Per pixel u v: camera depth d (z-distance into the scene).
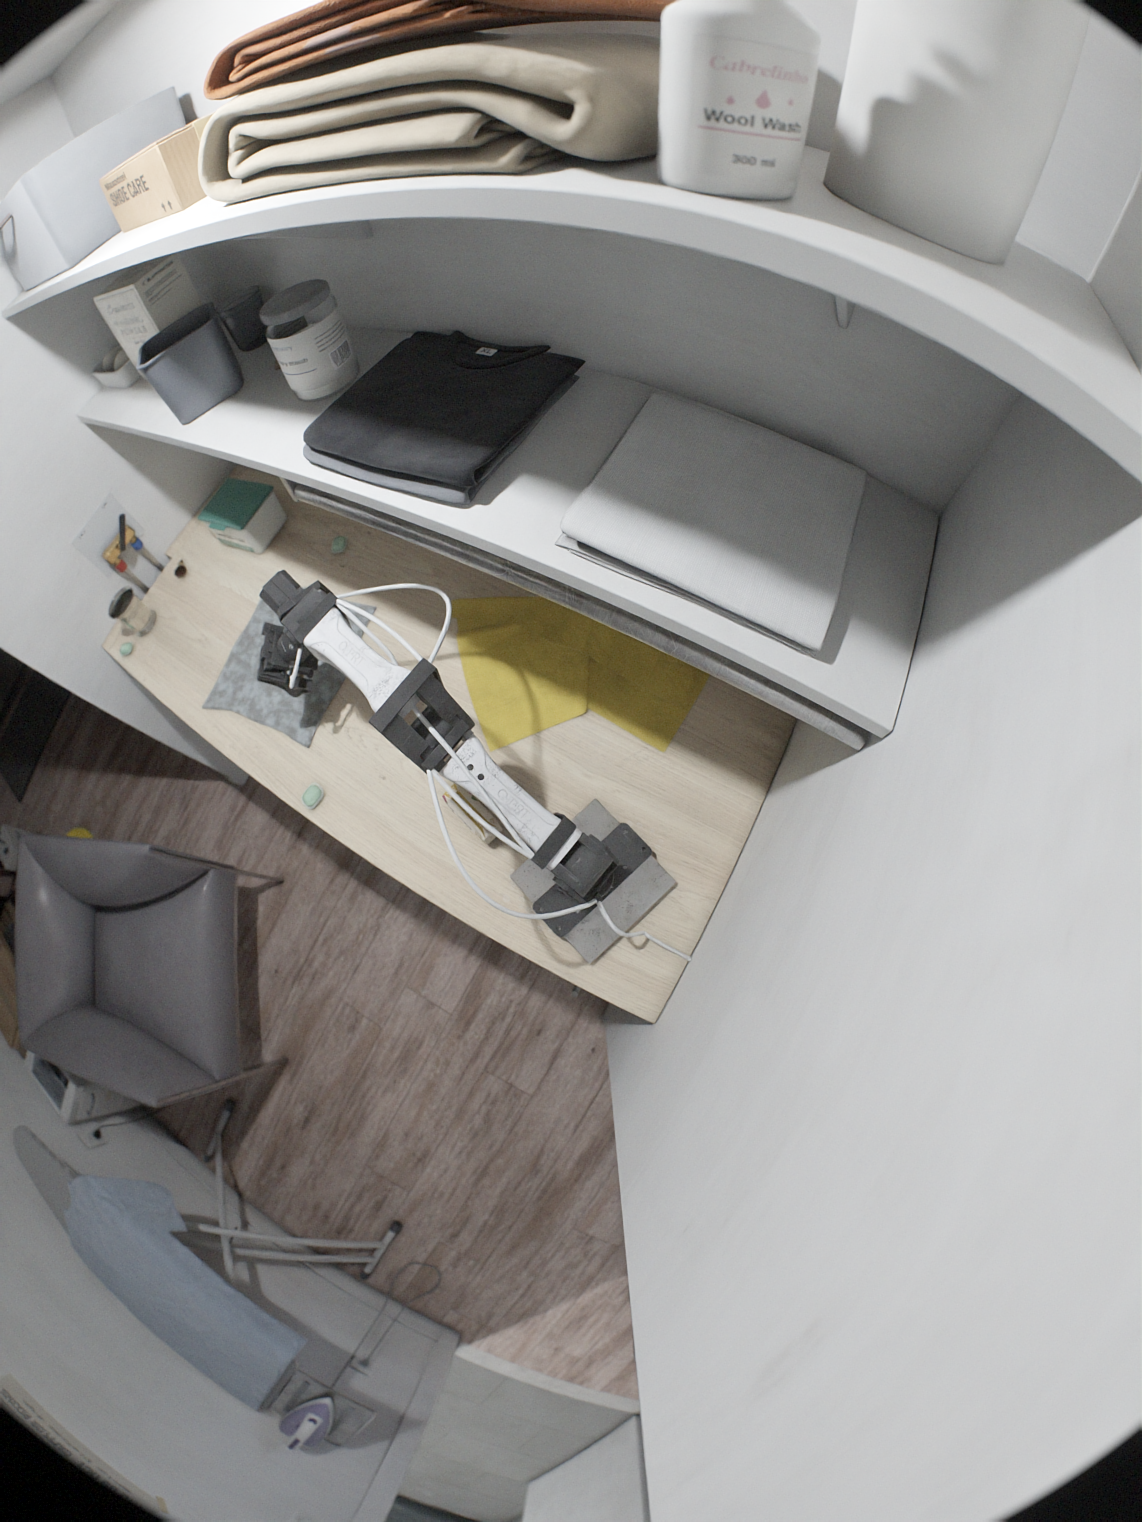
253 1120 1.478
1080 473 0.223
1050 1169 0.087
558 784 0.932
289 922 1.728
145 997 1.169
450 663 1.008
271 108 0.147
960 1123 0.140
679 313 0.476
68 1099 1.021
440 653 1.015
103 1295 0.500
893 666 0.461
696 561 0.463
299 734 0.965
